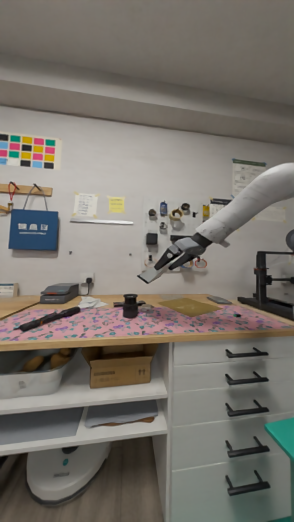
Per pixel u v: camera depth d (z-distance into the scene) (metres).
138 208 0.985
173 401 0.401
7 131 0.904
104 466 0.541
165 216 0.985
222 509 0.403
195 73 0.860
